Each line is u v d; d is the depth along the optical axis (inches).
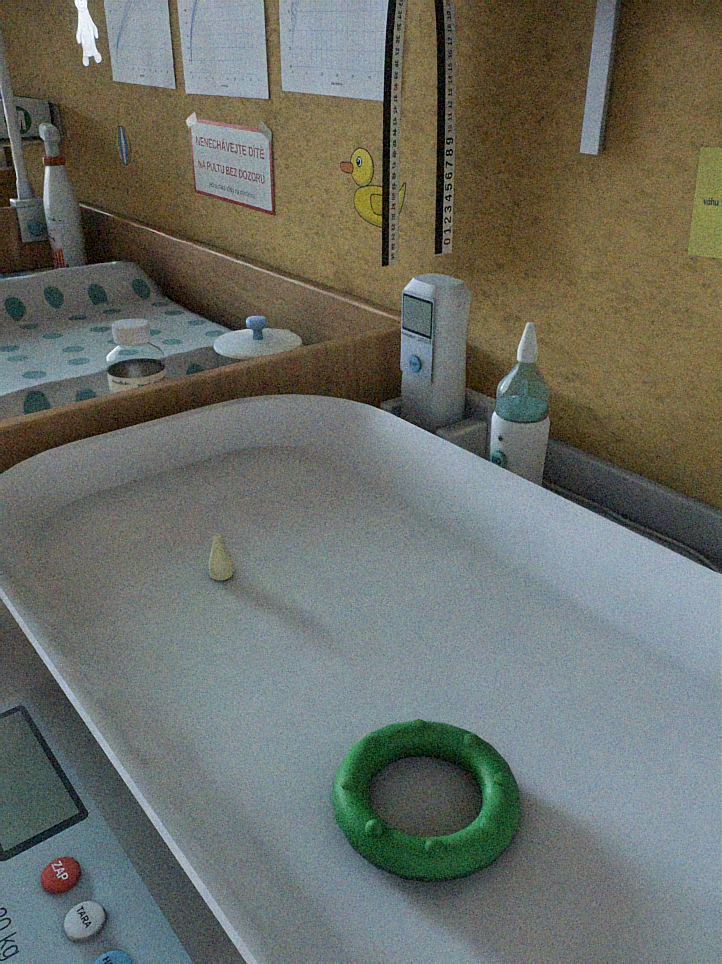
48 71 58.91
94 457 25.09
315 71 35.64
